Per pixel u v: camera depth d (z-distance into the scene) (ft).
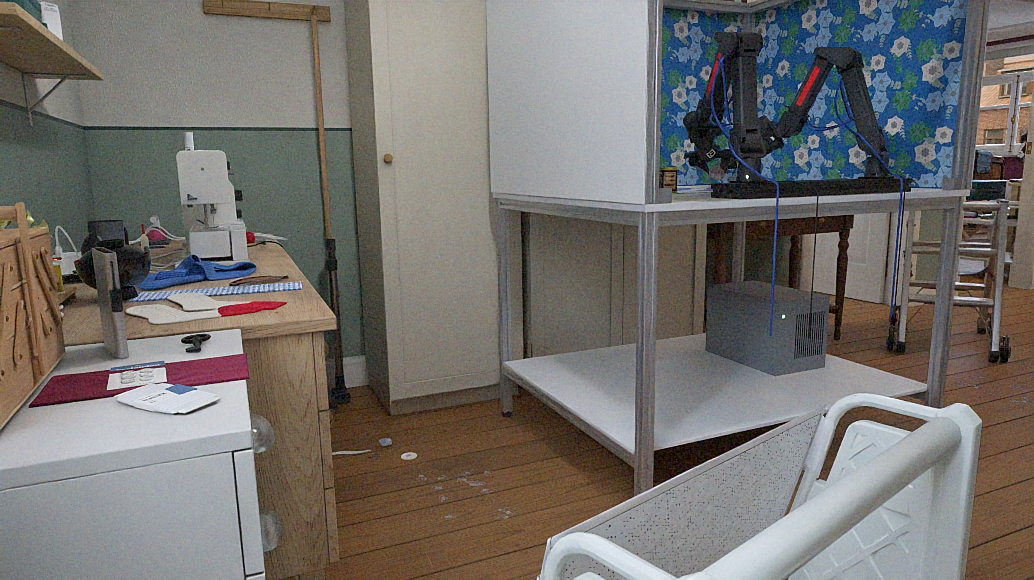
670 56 8.992
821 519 2.497
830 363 8.216
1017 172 30.217
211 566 2.105
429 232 8.478
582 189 6.138
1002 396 9.113
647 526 3.081
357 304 9.875
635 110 5.249
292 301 4.100
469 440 7.963
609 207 5.769
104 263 2.825
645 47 5.056
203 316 3.665
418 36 8.041
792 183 5.901
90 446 1.972
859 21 7.813
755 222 10.870
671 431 6.217
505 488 6.760
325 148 9.212
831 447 7.589
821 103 8.404
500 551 5.654
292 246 9.379
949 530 3.479
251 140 8.955
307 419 3.748
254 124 8.940
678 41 9.005
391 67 7.971
